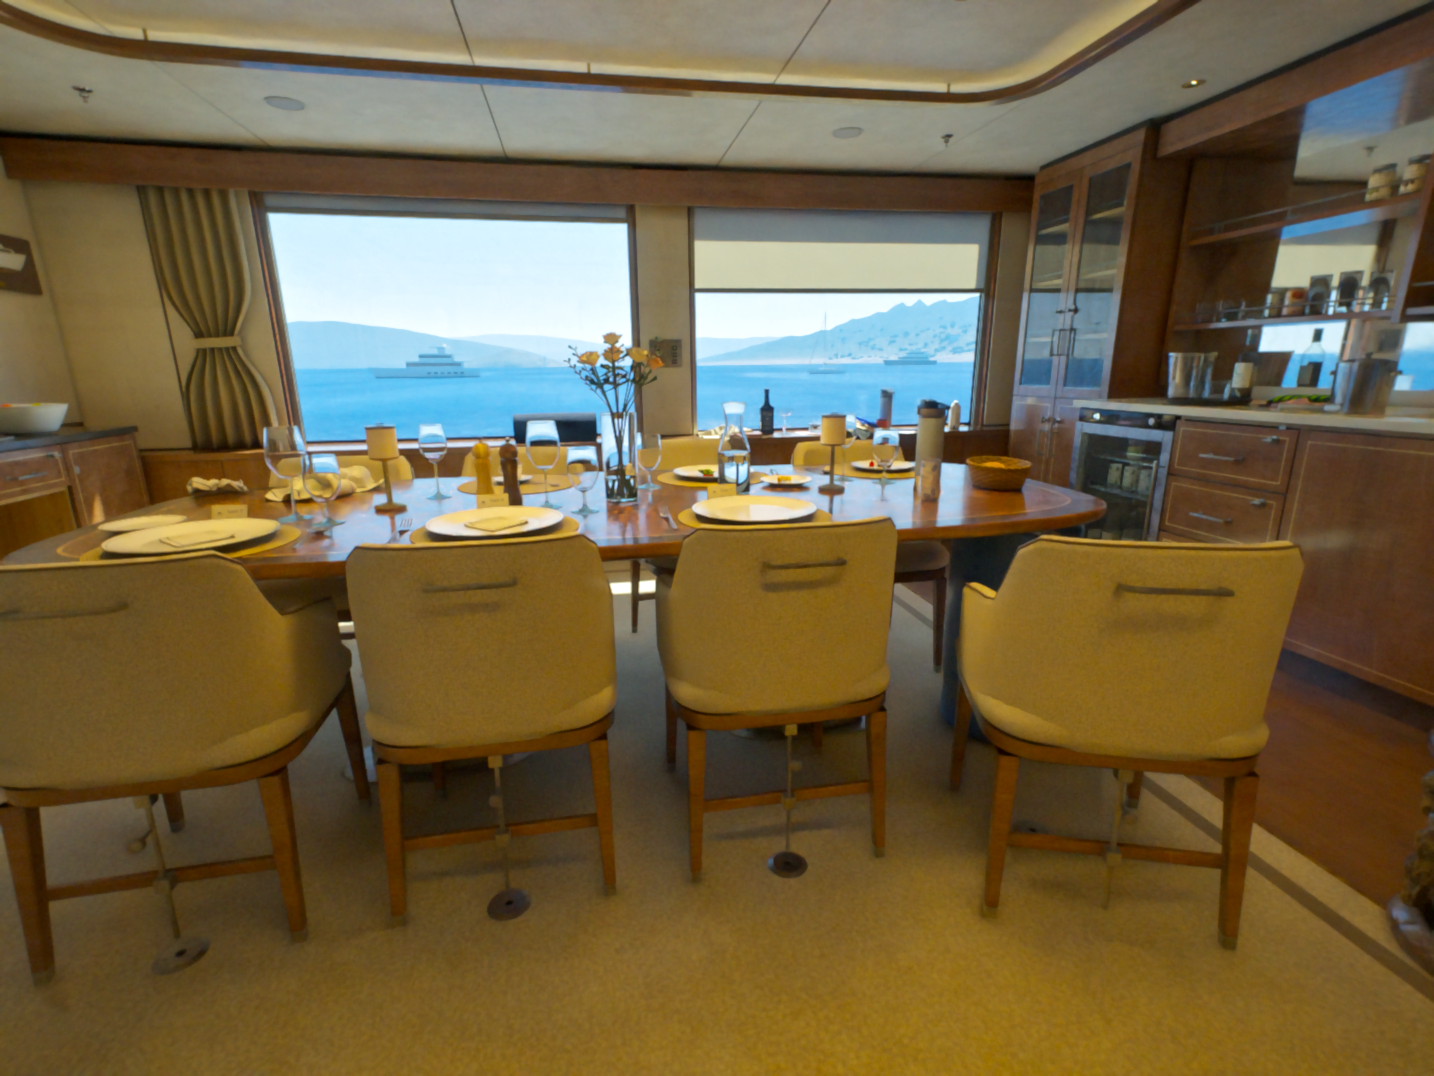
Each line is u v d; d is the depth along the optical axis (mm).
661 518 1725
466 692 1322
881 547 1410
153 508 1924
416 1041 1207
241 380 3661
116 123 3117
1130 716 1271
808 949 1377
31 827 1292
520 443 3857
